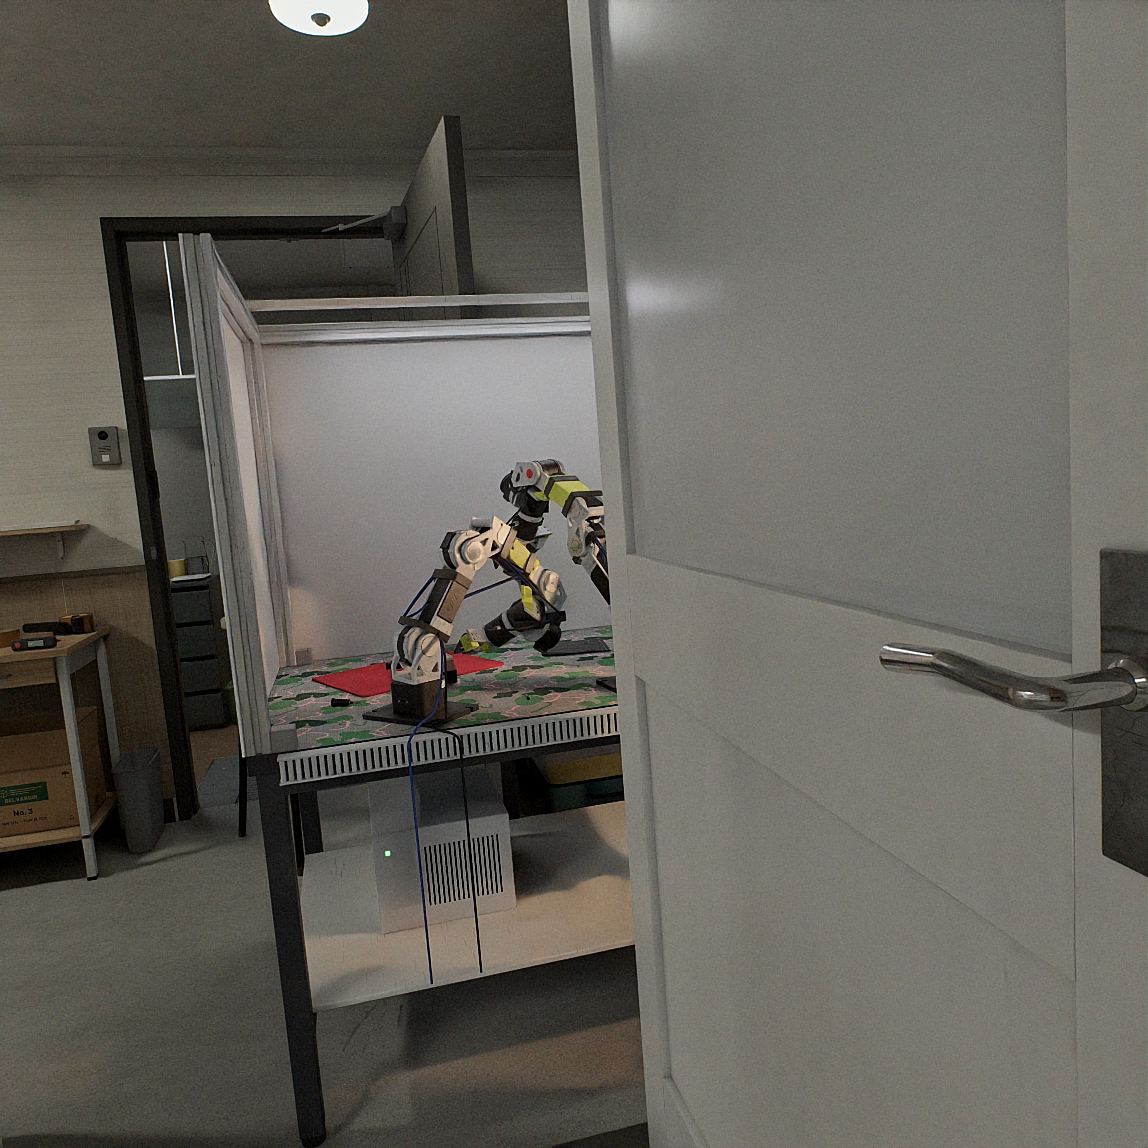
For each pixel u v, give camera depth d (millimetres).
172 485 5342
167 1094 1686
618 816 2288
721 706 901
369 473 2202
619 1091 1599
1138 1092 416
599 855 2062
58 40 2235
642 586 1134
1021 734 471
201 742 4176
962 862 532
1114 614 396
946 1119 600
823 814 733
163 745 3114
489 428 2267
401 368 2198
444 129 2218
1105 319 391
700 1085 1148
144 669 3076
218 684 4370
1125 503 390
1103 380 396
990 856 506
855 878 691
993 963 534
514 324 2227
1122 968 418
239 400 1877
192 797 3201
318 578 2195
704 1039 1112
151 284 5386
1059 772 446
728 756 933
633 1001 1868
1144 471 379
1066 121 402
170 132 2833
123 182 2922
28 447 2929
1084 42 388
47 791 2719
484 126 2978
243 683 1409
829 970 751
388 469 2213
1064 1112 487
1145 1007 407
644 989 1333
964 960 562
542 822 2287
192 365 5655
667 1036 1276
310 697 1809
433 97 2727
